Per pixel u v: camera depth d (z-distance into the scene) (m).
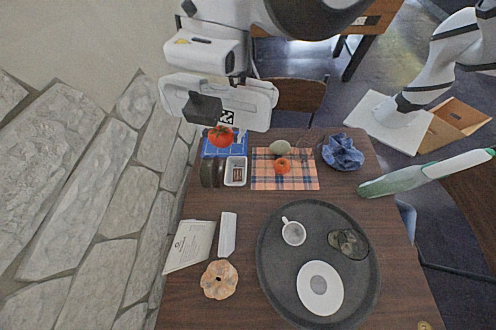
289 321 0.322
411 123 0.697
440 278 0.943
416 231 1.068
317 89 0.653
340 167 0.498
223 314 0.345
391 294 0.355
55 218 0.219
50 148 0.214
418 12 2.686
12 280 0.186
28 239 0.195
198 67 0.150
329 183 0.485
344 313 0.339
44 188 0.209
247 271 0.382
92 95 0.274
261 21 0.179
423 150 1.321
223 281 0.355
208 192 0.480
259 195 0.472
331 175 0.498
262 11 0.158
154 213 0.416
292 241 0.387
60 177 0.226
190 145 0.630
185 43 0.148
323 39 0.138
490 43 0.355
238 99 0.235
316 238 0.409
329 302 0.340
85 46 0.264
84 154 0.261
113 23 0.312
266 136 0.578
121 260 0.317
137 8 0.372
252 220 0.438
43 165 0.207
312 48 2.211
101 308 0.278
